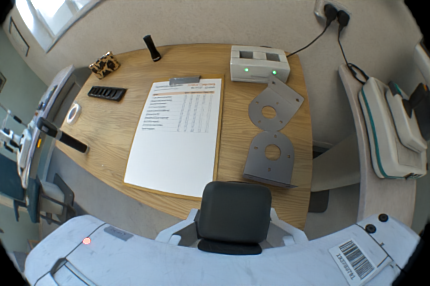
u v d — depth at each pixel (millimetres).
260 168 274
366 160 195
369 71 289
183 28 443
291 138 290
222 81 376
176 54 469
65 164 1252
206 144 307
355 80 285
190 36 474
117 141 351
